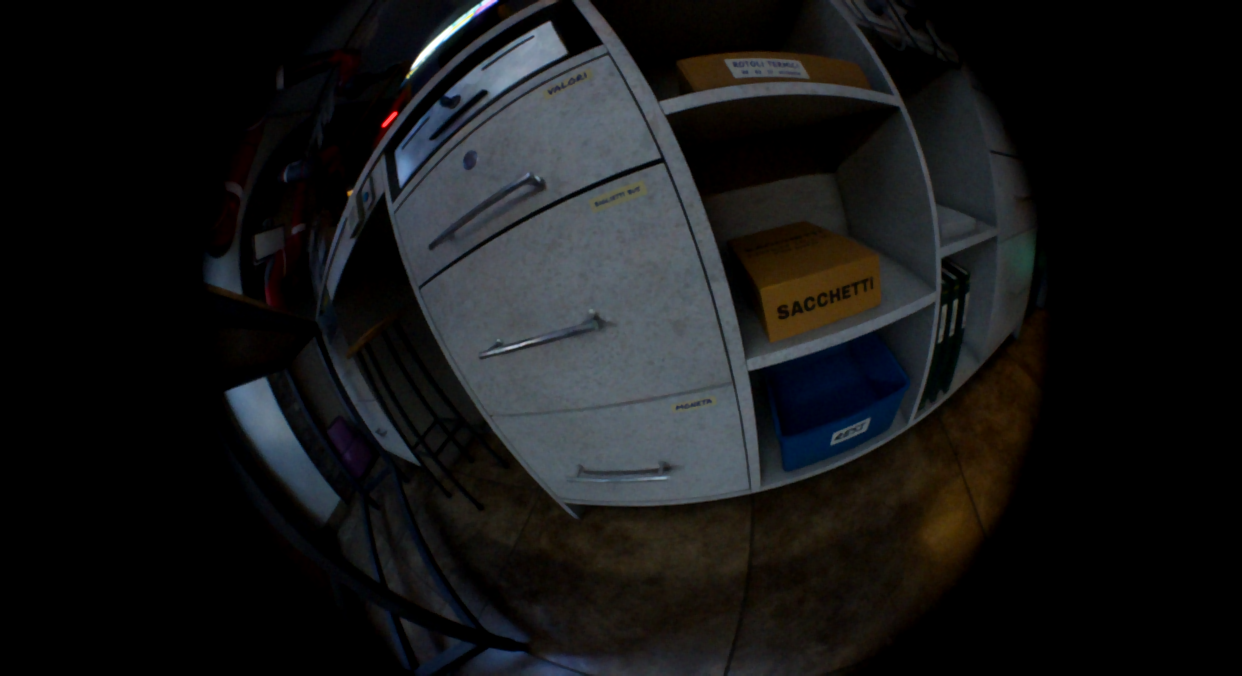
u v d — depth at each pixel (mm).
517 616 303
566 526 628
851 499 357
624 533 567
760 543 402
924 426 331
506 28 184
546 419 465
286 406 439
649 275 325
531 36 201
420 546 405
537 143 281
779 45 319
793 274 322
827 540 304
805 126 433
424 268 393
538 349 402
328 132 713
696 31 321
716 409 383
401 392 894
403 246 388
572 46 237
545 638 235
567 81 239
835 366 623
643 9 225
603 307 353
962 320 199
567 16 208
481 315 402
